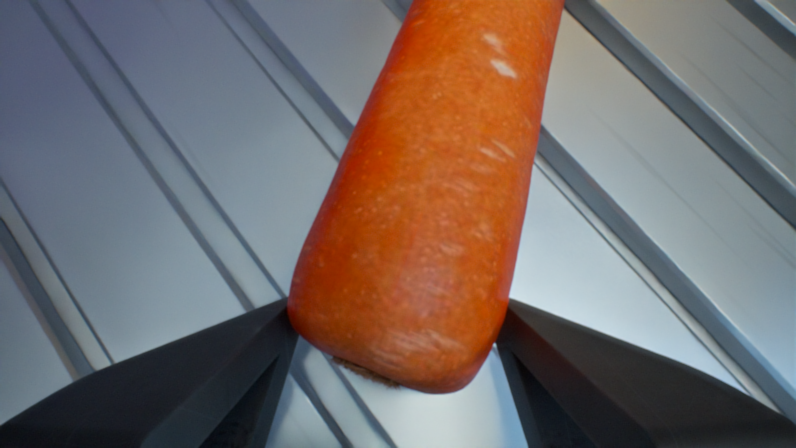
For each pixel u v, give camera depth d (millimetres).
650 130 173
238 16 198
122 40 181
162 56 179
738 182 168
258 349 112
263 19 184
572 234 162
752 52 182
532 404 117
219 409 94
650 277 171
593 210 177
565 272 159
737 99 177
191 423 83
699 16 187
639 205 165
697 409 76
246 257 171
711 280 159
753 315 156
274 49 190
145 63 178
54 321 158
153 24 183
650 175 168
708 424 72
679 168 169
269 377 123
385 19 184
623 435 77
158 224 161
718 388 82
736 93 178
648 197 166
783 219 165
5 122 171
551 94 177
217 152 169
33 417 74
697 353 152
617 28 186
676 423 72
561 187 180
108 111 173
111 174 166
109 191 164
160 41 181
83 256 158
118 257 158
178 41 181
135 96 176
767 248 162
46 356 150
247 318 120
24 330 152
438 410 147
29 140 169
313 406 147
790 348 153
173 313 154
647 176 168
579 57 181
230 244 172
